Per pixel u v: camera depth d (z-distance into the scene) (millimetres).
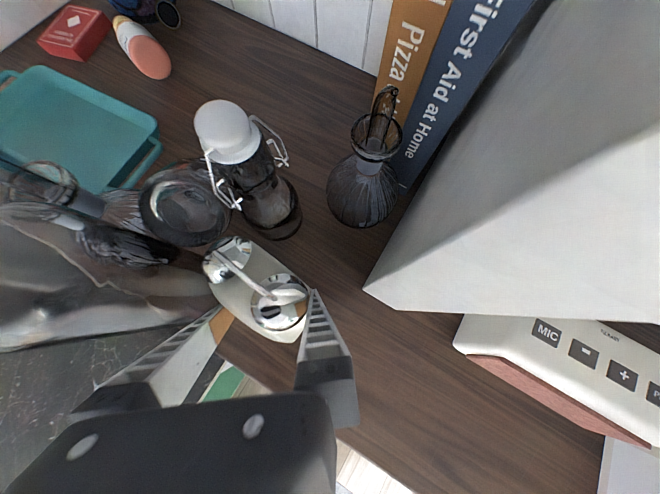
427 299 145
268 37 375
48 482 58
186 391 117
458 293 105
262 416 67
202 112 133
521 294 74
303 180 307
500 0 114
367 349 254
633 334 262
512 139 65
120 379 103
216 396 870
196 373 126
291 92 346
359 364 250
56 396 371
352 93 347
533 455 230
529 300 75
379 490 990
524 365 183
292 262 278
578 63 52
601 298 55
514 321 186
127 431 68
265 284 145
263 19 379
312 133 327
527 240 52
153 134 302
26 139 316
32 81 329
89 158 309
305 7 327
